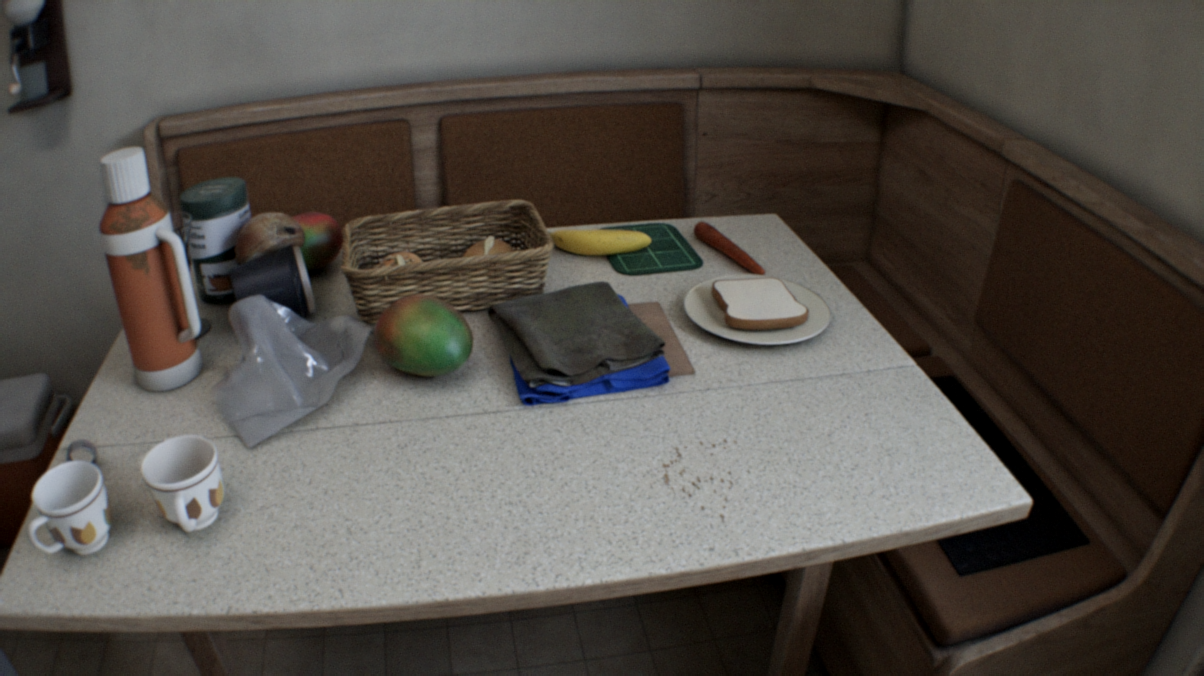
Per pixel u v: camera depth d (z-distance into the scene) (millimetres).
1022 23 1406
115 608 641
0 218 1623
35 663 1383
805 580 1208
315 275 1225
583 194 1809
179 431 878
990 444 1340
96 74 1534
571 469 841
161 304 902
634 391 961
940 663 1017
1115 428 1157
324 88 1682
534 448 869
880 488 810
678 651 1556
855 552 757
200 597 666
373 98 1633
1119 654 1114
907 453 858
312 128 1652
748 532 761
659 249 1291
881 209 1967
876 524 765
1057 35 1311
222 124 1585
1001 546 1126
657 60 1798
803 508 788
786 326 1060
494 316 1080
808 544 745
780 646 1311
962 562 1103
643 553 738
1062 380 1290
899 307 1865
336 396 947
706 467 843
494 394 954
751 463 848
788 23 1805
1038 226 1340
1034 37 1379
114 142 1620
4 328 1755
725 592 1690
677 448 869
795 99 1826
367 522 766
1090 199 1196
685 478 829
